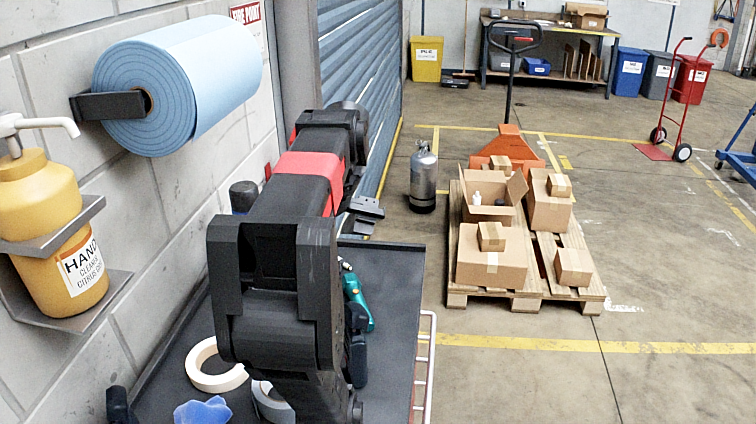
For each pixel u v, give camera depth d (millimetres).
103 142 652
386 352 793
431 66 6008
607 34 5171
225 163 1101
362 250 1061
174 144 610
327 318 300
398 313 879
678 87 5705
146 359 798
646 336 2060
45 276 447
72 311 483
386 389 723
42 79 511
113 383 697
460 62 6387
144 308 792
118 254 711
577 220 3006
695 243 2743
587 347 2026
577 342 2057
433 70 6038
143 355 788
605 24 5617
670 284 2393
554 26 5321
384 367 764
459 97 5502
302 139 435
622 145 4225
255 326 308
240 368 727
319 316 300
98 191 651
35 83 500
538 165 3126
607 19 5566
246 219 301
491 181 2735
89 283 491
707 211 3110
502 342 2081
